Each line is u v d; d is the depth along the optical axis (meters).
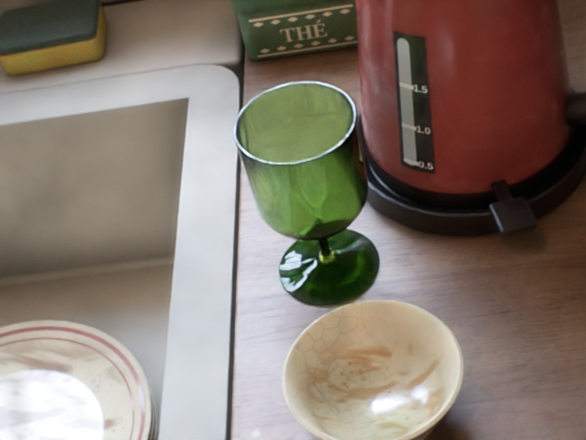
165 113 1.001
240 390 0.756
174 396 0.762
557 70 0.776
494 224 0.806
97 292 1.115
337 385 0.723
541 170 0.804
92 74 1.036
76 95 1.018
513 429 0.699
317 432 0.659
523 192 0.809
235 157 0.922
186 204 0.893
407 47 0.736
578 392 0.709
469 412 0.713
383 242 0.827
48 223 1.093
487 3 0.707
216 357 0.780
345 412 0.712
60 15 1.055
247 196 0.887
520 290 0.774
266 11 0.965
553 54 0.765
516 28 0.726
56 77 1.043
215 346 0.787
